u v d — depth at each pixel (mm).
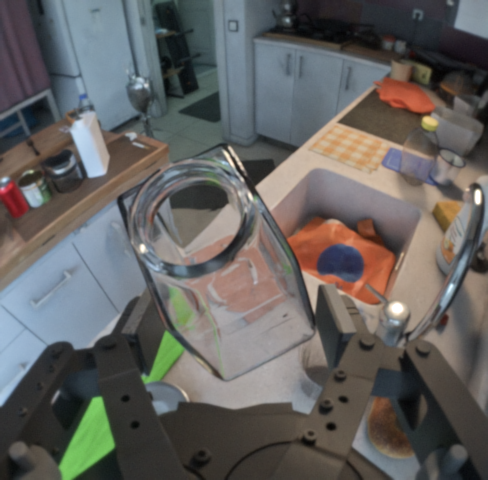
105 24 2131
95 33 2105
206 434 66
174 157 2481
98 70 2321
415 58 1557
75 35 1972
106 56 2311
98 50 2217
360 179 785
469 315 504
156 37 2630
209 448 62
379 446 355
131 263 1175
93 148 849
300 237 806
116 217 1010
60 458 71
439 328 492
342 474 54
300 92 2058
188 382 446
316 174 835
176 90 3558
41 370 79
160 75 2775
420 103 1090
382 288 658
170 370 458
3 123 2886
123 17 2227
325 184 850
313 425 62
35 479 52
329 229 775
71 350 89
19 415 62
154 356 117
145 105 2104
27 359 875
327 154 862
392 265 738
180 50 3103
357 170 813
